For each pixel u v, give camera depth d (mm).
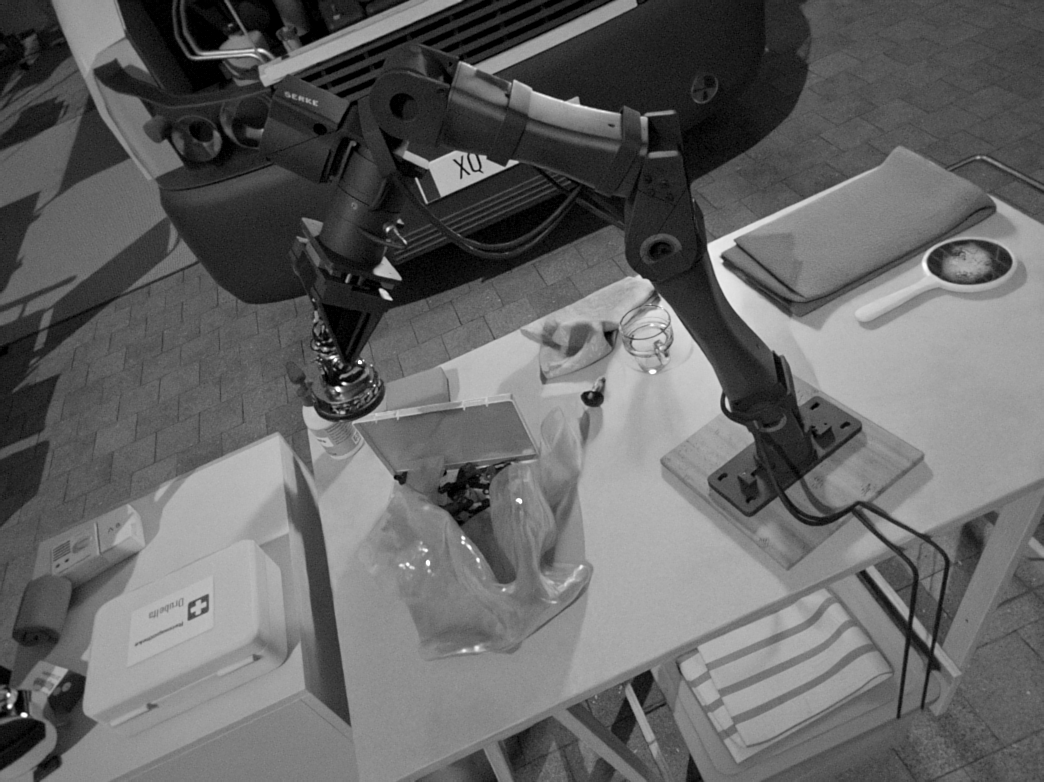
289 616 985
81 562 1116
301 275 752
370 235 681
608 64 2173
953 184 1150
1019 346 972
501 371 1221
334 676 1013
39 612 1047
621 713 1587
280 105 636
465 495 1027
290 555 1056
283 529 1093
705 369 1098
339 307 727
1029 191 2286
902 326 1048
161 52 2345
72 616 1096
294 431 2505
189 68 2528
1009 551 1080
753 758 1235
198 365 2936
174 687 894
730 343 780
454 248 2984
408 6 2027
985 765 1352
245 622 903
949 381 966
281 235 2228
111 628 957
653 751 1340
